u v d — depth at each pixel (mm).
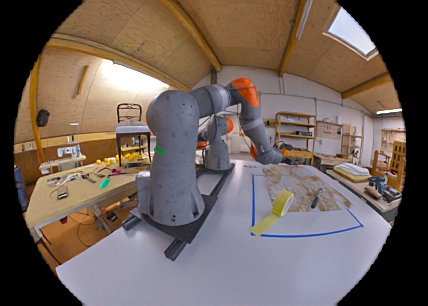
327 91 1946
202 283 162
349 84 1176
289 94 2458
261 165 1198
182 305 98
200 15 1096
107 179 757
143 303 78
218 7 881
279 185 692
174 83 2601
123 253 199
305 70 1840
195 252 260
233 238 315
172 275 176
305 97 2289
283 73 2224
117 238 244
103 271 111
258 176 882
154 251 241
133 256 202
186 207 350
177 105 282
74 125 1443
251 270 190
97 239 721
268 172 965
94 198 491
